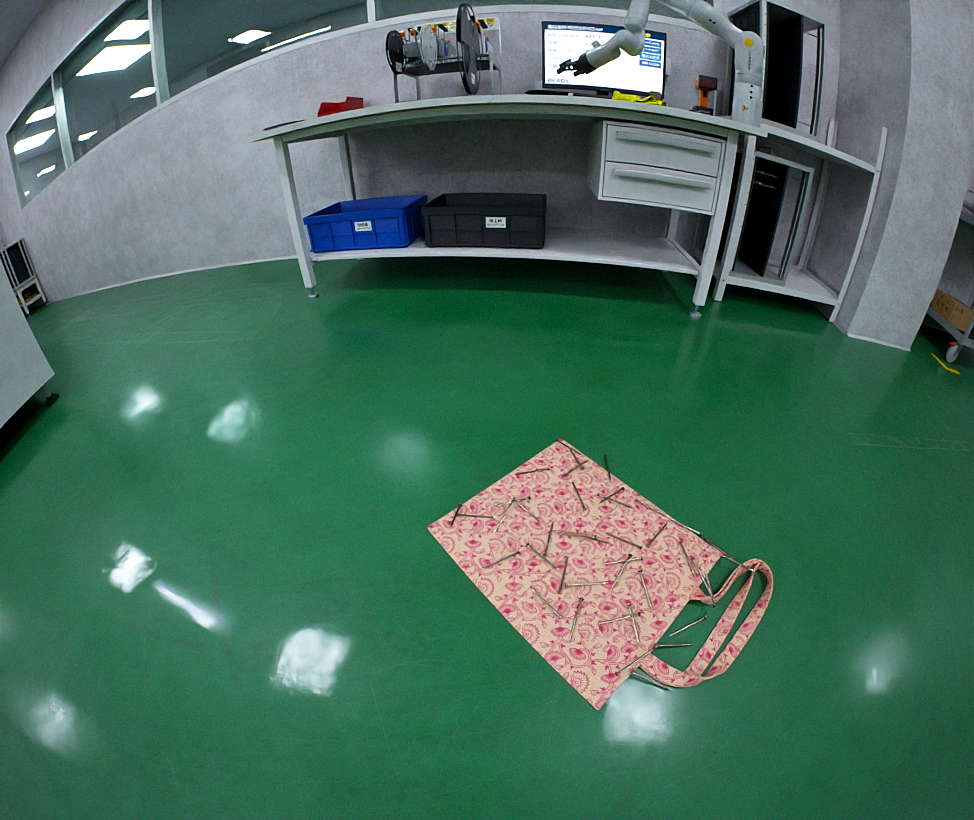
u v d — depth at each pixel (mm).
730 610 502
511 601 565
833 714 311
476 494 745
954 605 339
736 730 351
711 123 840
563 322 1293
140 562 577
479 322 1305
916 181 736
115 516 658
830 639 416
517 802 322
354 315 1397
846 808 167
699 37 1036
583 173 1606
